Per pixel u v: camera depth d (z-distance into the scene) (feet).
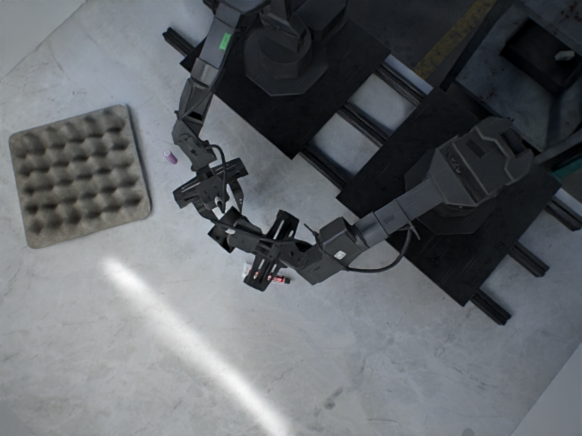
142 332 3.492
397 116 3.793
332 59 3.768
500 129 2.121
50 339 3.492
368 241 2.328
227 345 3.465
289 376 3.417
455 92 6.795
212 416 3.371
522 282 3.524
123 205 3.536
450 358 3.425
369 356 3.436
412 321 3.480
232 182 2.975
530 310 3.483
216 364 3.440
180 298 3.537
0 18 3.509
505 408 3.354
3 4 3.450
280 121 3.673
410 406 3.366
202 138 3.780
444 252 3.456
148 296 3.543
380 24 7.023
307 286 3.540
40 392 3.420
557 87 6.159
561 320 3.466
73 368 3.449
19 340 3.494
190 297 3.537
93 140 3.655
